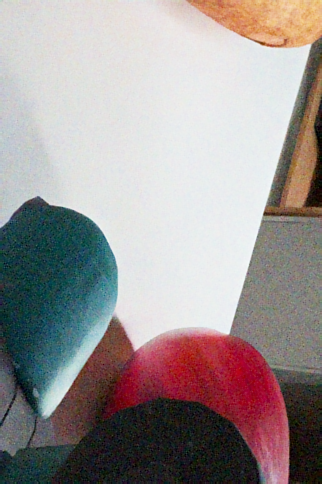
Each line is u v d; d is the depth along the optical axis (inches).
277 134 21.48
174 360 13.27
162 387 13.06
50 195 12.94
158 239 16.03
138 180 15.31
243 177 19.61
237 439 4.14
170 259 16.49
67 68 13.26
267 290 99.35
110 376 14.63
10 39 12.02
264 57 20.56
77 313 7.59
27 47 12.36
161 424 4.32
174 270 16.65
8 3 11.97
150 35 15.57
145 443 4.28
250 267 102.09
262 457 12.99
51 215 7.84
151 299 15.85
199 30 17.37
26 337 7.30
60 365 7.51
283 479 13.35
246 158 19.74
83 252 7.71
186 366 13.18
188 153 17.06
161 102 16.00
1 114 11.88
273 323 96.50
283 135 21.87
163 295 16.27
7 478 4.47
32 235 7.68
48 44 12.81
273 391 13.73
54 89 12.97
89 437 4.40
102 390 14.41
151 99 15.66
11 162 12.10
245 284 100.91
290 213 115.34
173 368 13.18
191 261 17.31
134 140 15.15
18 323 7.31
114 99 14.51
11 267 7.52
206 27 17.65
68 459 4.36
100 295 7.78
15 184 12.19
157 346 13.60
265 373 13.86
